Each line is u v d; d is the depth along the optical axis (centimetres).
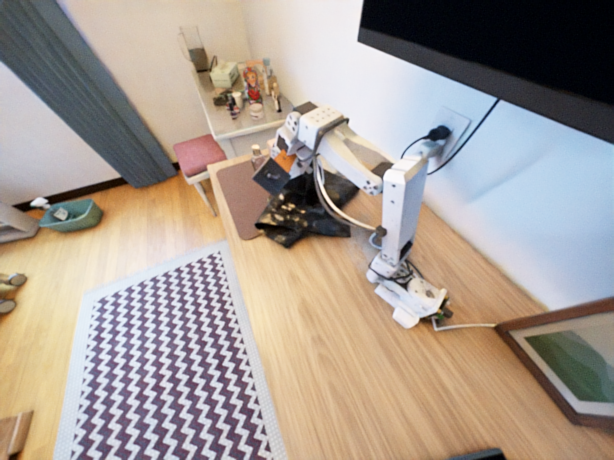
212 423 85.8
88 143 133.7
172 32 124.2
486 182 37.2
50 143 137.7
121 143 142.1
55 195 161.0
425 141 44.8
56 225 138.8
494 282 37.8
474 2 20.6
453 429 26.3
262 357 31.3
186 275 125.9
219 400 90.2
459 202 43.3
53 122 130.9
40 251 138.3
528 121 29.3
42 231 148.5
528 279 36.7
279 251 42.5
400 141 51.8
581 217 28.0
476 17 20.9
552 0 16.4
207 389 92.5
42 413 88.6
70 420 87.0
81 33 110.1
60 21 97.4
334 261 40.9
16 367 98.8
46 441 83.4
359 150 24.2
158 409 88.6
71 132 138.2
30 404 90.5
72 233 147.0
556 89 17.9
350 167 22.1
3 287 123.3
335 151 22.6
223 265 129.6
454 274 38.9
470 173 39.1
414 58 28.3
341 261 40.9
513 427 26.3
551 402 27.7
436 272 39.2
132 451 81.2
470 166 38.7
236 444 81.9
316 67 74.7
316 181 24.4
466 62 23.1
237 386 93.0
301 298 36.6
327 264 40.5
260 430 84.2
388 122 53.1
